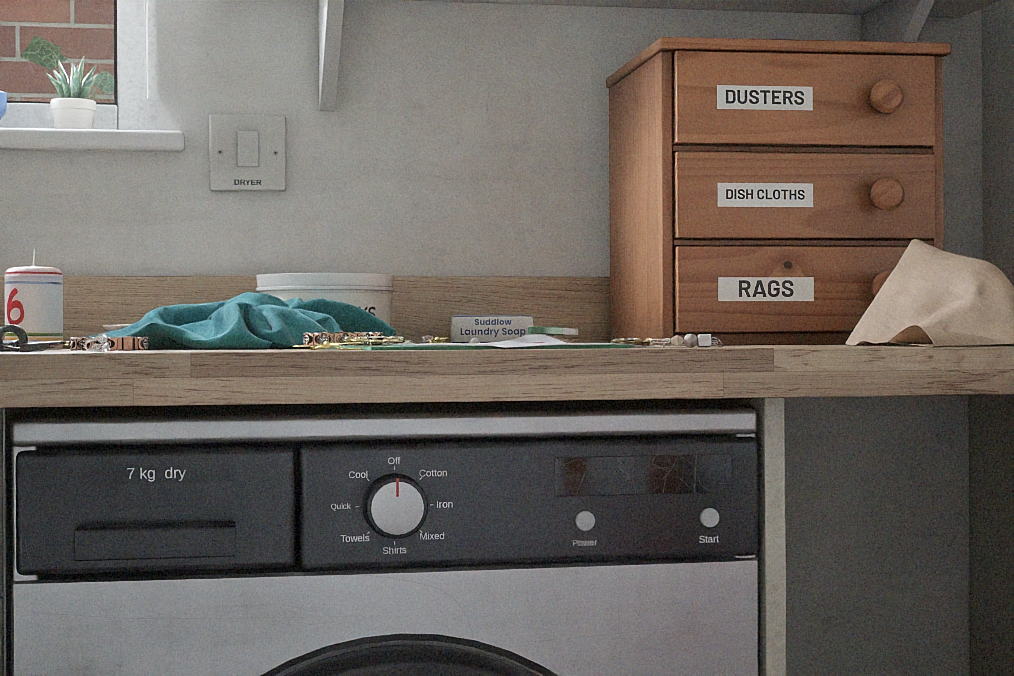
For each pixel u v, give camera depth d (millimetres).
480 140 1879
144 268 1811
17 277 1520
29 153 1789
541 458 1299
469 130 1877
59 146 1767
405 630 1283
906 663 1972
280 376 1220
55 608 1235
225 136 1813
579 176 1901
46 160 1792
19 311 1519
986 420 1938
